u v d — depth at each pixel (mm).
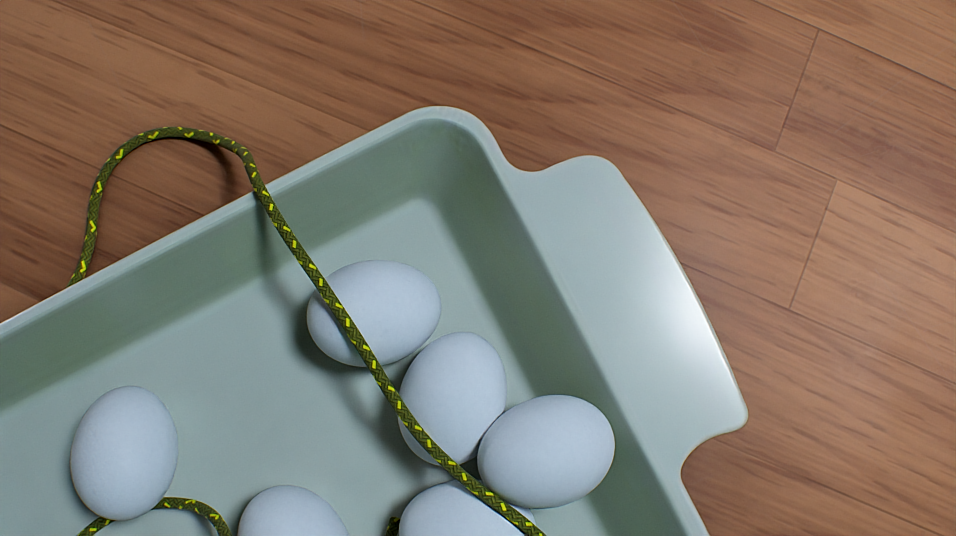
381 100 465
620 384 397
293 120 464
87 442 386
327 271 439
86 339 421
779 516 434
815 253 452
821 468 437
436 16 471
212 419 429
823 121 462
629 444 398
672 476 392
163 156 462
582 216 407
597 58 467
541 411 382
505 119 463
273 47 470
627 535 410
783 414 441
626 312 401
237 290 436
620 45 468
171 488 425
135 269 408
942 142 460
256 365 432
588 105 464
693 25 469
